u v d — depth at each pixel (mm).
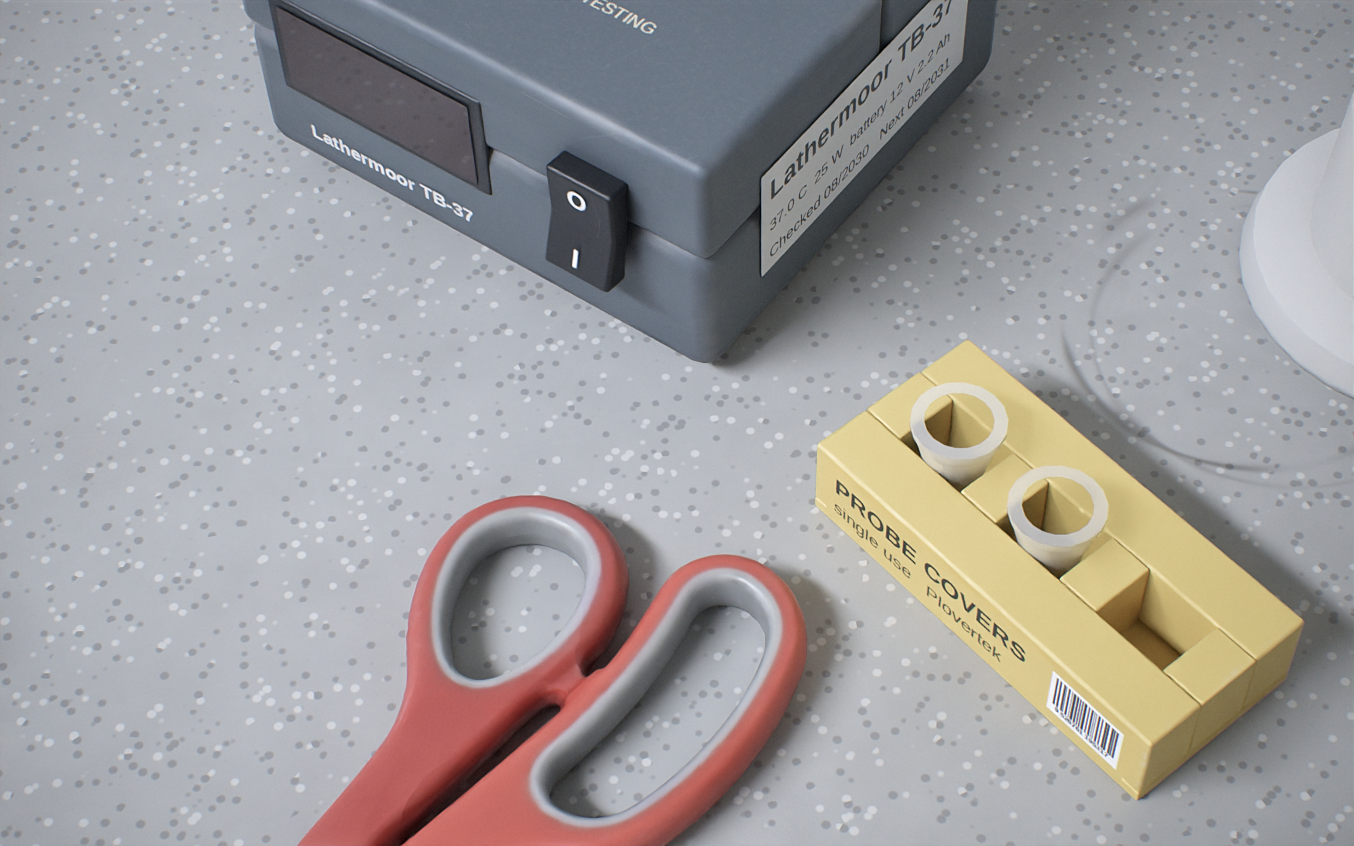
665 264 489
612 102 472
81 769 464
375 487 501
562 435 507
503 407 512
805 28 482
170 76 571
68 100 568
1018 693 469
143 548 493
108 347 524
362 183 550
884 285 529
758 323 524
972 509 469
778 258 508
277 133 560
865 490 473
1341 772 457
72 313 530
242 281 534
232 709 471
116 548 494
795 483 499
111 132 561
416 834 443
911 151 552
